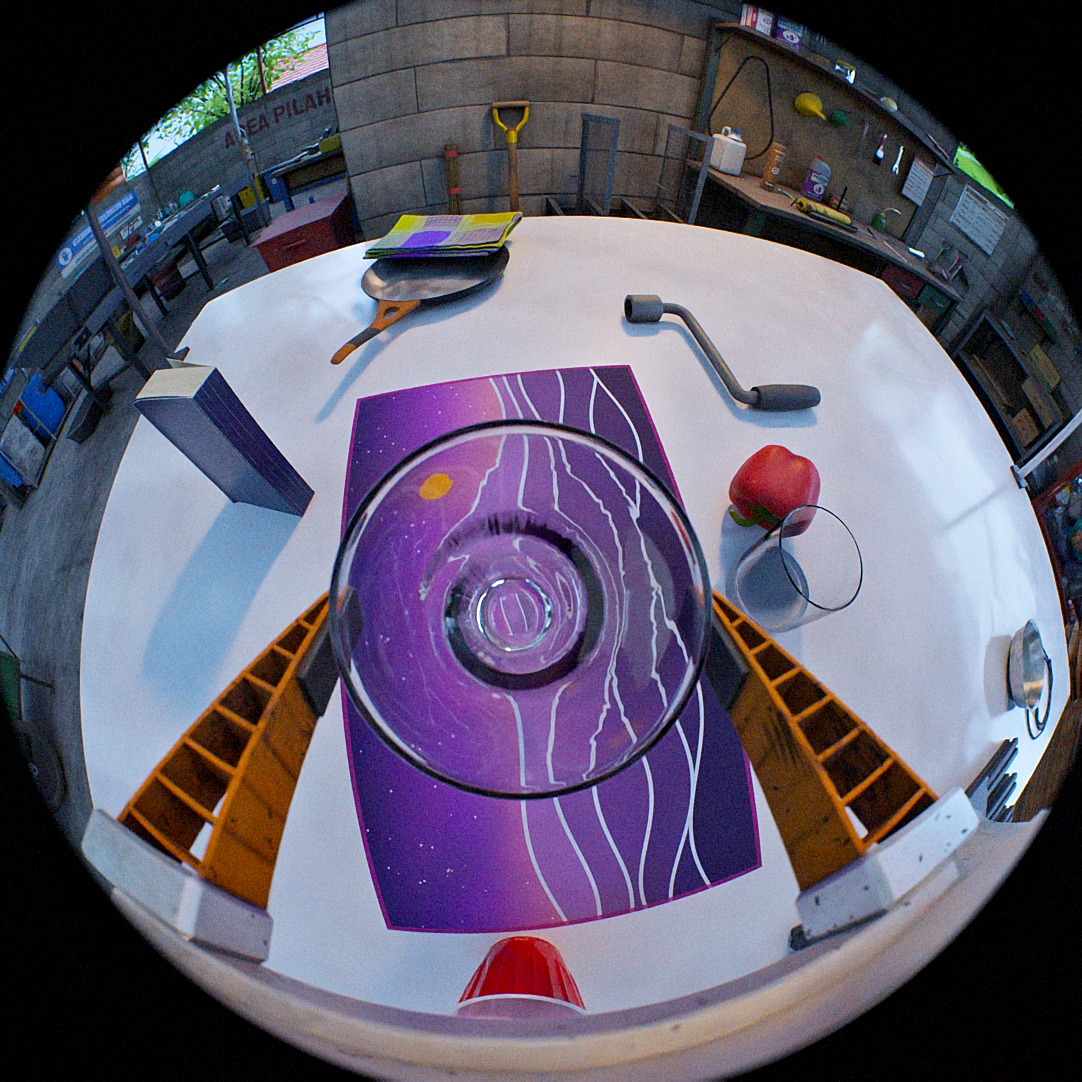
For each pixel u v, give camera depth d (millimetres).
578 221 618
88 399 1430
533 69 624
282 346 448
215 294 1982
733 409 406
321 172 1274
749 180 933
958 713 254
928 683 274
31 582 896
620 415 391
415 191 1033
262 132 2181
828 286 605
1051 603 304
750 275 566
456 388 402
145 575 297
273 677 67
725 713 275
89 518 1133
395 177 951
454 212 1087
